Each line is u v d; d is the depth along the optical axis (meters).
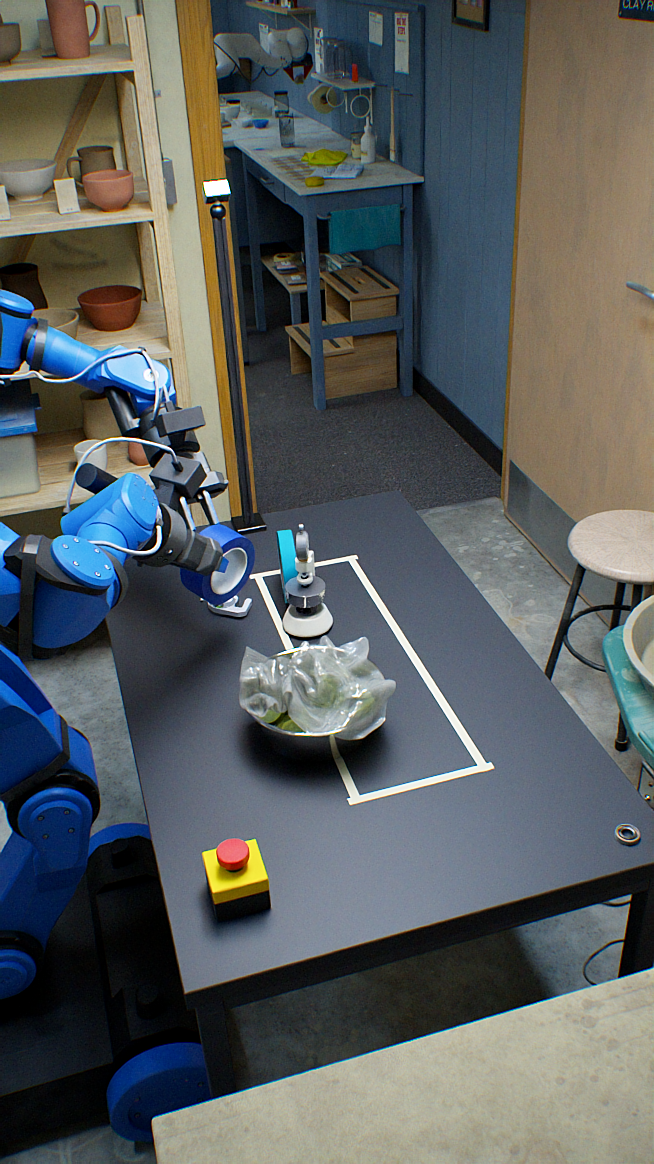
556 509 3.140
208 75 2.582
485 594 3.149
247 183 4.899
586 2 2.468
